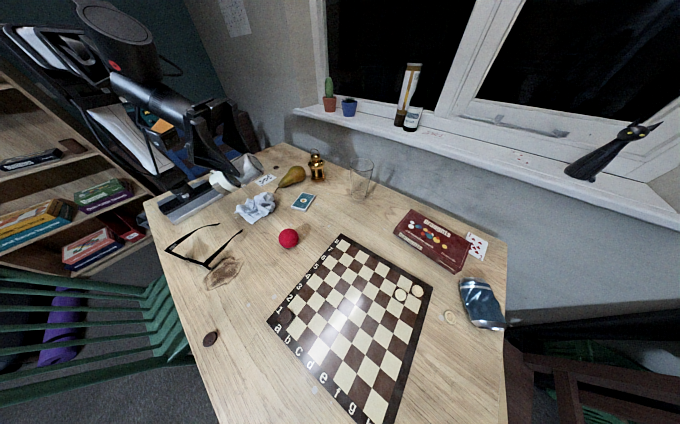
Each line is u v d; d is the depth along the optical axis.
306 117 0.923
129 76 0.189
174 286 0.377
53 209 0.888
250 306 0.350
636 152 0.380
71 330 0.815
